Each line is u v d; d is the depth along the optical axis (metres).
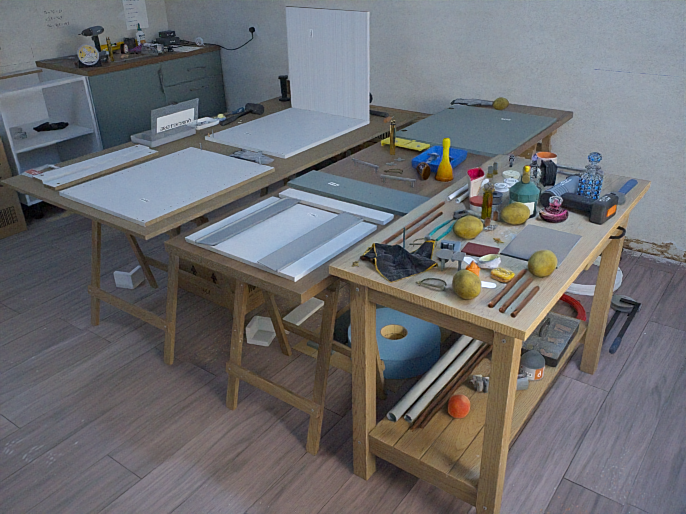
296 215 2.311
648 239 3.638
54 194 2.644
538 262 1.696
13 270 3.657
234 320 2.456
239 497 2.161
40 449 2.389
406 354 2.681
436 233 1.997
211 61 5.023
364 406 2.058
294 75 3.673
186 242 2.166
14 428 2.494
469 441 2.070
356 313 1.908
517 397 2.256
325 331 2.193
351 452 2.331
